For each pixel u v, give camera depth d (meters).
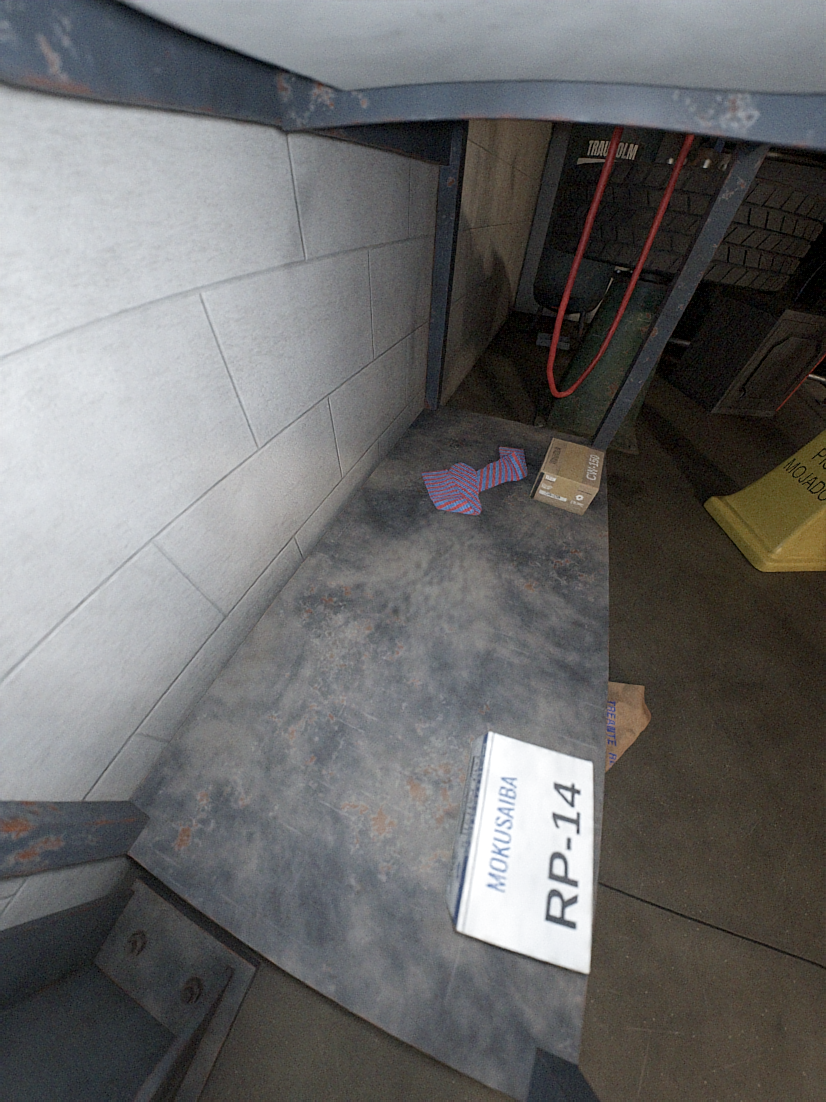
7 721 0.252
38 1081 0.228
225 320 0.339
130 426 0.287
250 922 0.277
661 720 0.604
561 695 0.423
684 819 0.500
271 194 0.326
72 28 0.113
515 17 0.099
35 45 0.107
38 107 0.151
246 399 0.408
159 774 0.352
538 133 1.374
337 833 0.327
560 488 0.625
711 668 0.670
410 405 1.001
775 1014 0.345
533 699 0.420
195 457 0.366
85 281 0.214
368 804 0.344
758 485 0.872
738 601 0.784
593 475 0.614
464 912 0.230
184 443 0.347
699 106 0.150
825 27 0.089
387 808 0.342
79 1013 0.292
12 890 0.279
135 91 0.140
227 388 0.375
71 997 0.303
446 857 0.316
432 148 0.444
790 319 1.121
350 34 0.115
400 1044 0.344
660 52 0.111
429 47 0.126
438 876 0.306
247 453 0.442
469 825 0.284
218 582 0.468
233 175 0.280
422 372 1.004
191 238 0.272
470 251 1.042
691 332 1.753
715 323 1.388
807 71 0.109
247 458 0.445
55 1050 0.251
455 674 0.440
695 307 1.657
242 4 0.092
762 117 0.143
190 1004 0.339
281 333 0.422
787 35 0.093
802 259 1.541
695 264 0.491
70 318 0.215
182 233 0.263
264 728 0.390
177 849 0.310
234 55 0.172
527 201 1.664
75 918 0.322
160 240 0.249
